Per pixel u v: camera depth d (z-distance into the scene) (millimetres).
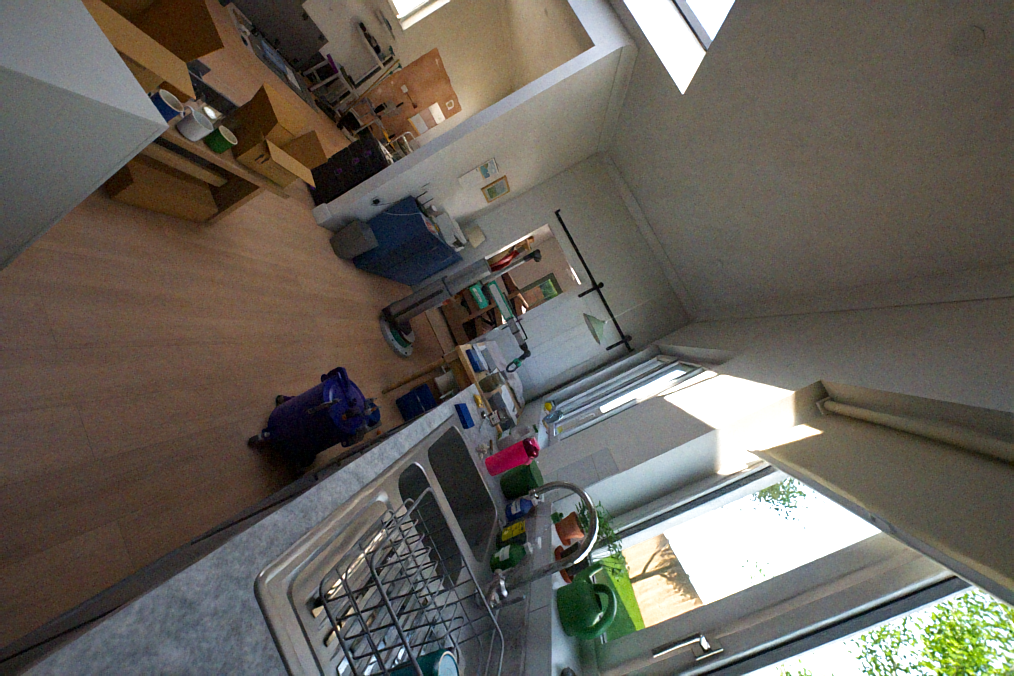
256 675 376
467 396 1613
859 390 1143
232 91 2624
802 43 1505
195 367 1369
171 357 1298
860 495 860
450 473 1304
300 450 1490
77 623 470
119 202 1382
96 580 851
